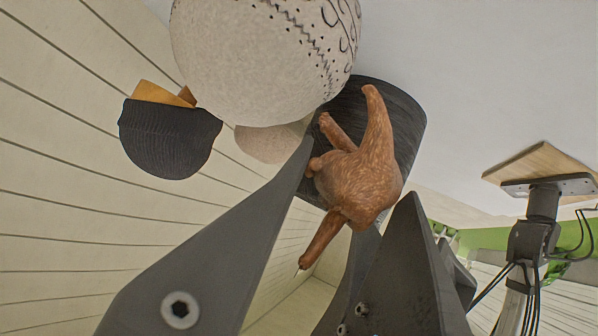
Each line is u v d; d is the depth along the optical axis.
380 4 0.183
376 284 0.077
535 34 0.109
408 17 0.181
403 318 0.056
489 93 0.206
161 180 0.664
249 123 0.208
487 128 0.262
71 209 0.381
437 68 0.224
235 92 0.167
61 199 0.350
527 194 0.308
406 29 0.197
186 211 0.822
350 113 0.294
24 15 0.165
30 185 0.268
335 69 0.187
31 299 0.263
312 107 0.216
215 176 0.923
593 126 0.123
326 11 0.144
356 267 0.132
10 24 0.151
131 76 0.449
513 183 0.317
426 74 0.243
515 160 0.269
